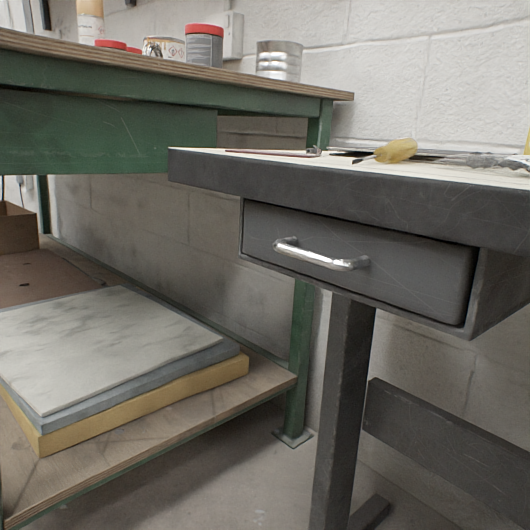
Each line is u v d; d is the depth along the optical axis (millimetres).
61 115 656
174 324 1184
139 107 734
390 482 1081
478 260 309
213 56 872
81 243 2273
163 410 977
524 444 847
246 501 1001
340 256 388
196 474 1069
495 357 858
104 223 2035
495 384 868
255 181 427
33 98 626
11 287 1527
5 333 1089
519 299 383
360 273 375
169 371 984
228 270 1422
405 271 345
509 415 858
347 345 697
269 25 1140
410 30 881
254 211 460
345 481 805
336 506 804
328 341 715
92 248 2180
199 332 1145
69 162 680
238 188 446
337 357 707
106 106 697
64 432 835
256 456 1139
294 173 389
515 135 776
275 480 1065
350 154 564
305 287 1079
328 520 795
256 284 1333
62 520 933
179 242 1612
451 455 674
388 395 739
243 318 1405
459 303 321
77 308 1251
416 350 978
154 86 695
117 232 1956
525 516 612
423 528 962
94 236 2138
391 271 354
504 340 841
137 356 1015
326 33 1021
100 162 712
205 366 1049
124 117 721
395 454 1064
